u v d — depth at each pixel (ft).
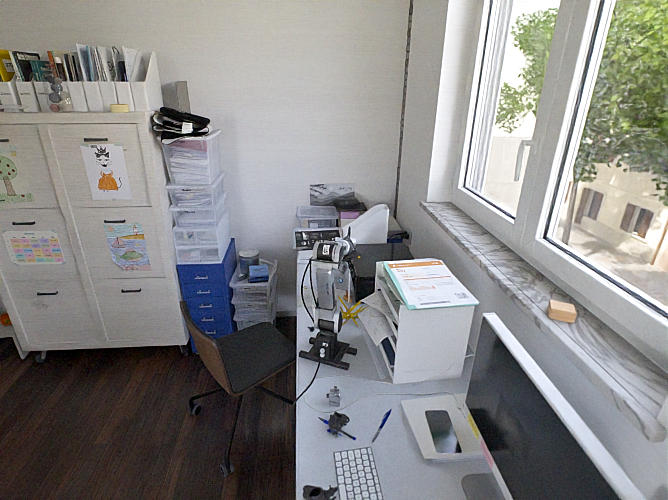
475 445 3.489
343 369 4.496
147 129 6.310
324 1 7.149
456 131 6.033
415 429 3.649
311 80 7.689
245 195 8.532
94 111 6.436
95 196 6.701
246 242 8.991
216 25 7.155
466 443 3.509
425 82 6.369
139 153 6.477
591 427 2.827
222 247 7.764
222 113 7.795
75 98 6.327
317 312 4.453
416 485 3.202
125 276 7.376
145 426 6.676
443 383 4.307
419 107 6.726
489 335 3.097
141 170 6.594
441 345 4.153
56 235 6.924
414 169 7.124
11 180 6.464
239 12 7.102
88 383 7.607
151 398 7.274
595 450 2.006
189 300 7.869
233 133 7.973
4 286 7.213
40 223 6.812
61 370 7.937
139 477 5.805
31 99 6.275
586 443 2.046
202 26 7.141
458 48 5.543
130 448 6.267
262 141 8.090
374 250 6.540
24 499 5.454
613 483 1.839
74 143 6.320
